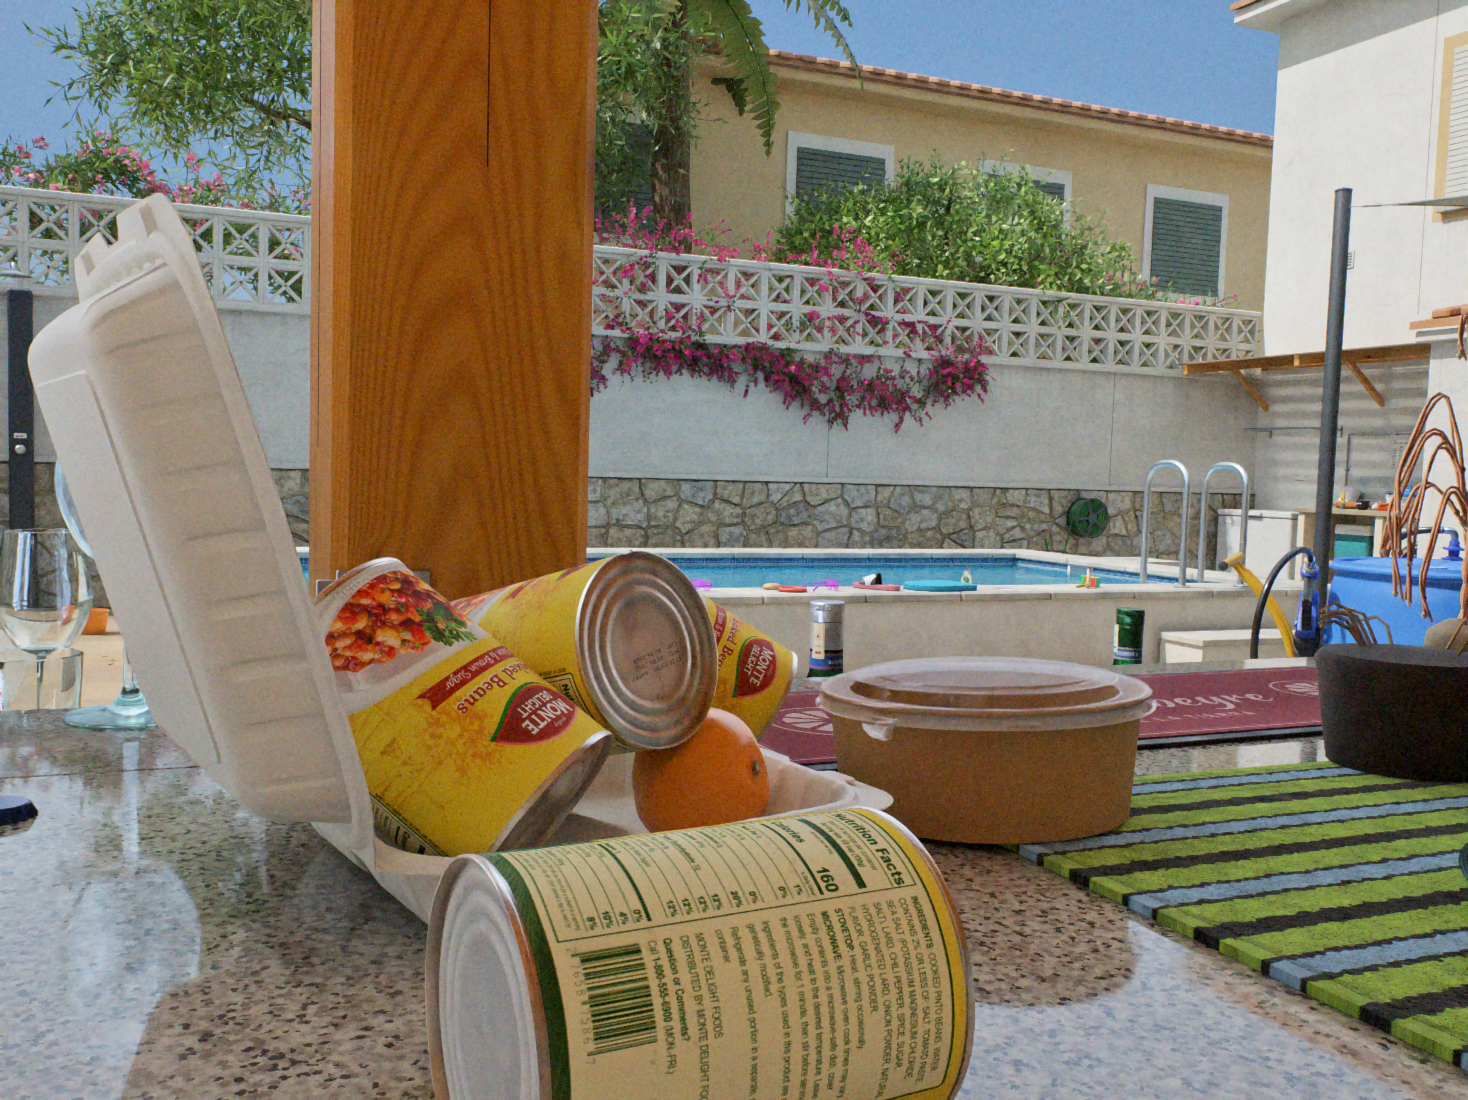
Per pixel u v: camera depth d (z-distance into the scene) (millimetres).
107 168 9243
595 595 472
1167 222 17519
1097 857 523
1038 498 11756
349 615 427
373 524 675
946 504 11379
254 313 9036
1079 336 11941
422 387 679
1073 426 11892
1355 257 11706
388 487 676
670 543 10364
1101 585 7444
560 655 463
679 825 496
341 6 654
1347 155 11786
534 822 448
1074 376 11853
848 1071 268
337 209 662
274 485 342
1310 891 488
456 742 414
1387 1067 351
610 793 610
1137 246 17412
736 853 282
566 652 461
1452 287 10814
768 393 10645
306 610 353
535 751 416
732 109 14959
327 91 689
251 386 9064
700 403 10414
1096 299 11898
